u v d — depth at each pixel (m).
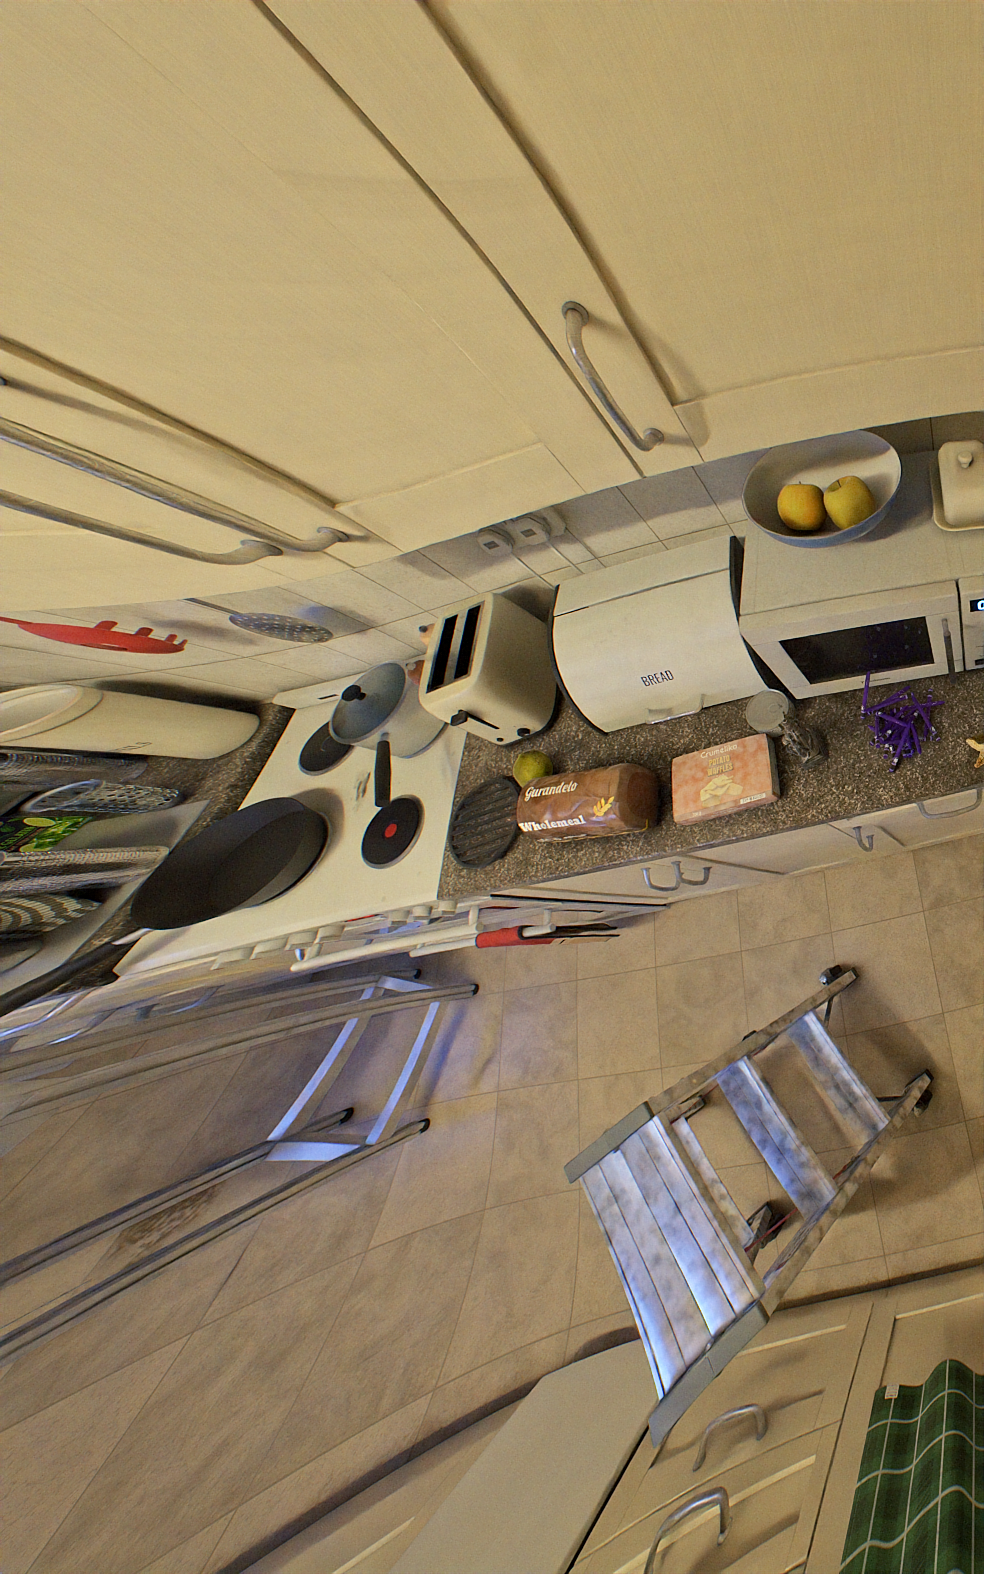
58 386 0.285
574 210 0.262
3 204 0.238
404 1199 1.169
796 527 0.669
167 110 0.218
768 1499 0.681
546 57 0.213
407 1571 0.772
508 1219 1.153
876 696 0.899
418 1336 1.065
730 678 0.837
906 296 0.384
